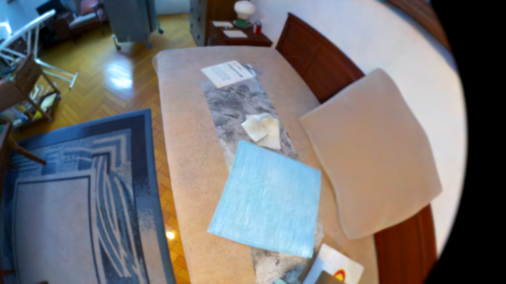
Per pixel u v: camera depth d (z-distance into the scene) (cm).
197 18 131.4
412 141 15.7
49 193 80.8
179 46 166.8
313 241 30.9
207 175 43.0
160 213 81.5
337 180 34.2
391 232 21.6
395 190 17.9
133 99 123.7
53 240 64.7
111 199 83.8
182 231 36.7
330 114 37.6
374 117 25.2
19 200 73.4
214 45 108.7
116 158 97.2
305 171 43.1
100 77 140.6
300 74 71.1
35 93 133.7
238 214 37.6
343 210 31.0
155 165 95.7
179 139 48.6
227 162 45.0
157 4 210.0
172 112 53.8
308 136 47.6
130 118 113.1
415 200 12.1
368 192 24.3
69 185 85.6
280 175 42.7
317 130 41.5
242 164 44.4
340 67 44.5
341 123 33.9
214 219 37.0
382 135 23.2
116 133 106.6
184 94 57.8
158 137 106.2
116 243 70.8
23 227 63.4
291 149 47.2
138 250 70.0
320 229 33.5
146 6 127.3
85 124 110.5
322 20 46.5
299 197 39.0
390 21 15.8
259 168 43.9
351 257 26.2
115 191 86.4
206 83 61.2
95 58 161.9
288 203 38.4
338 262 26.4
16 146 62.1
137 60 152.9
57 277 51.5
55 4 142.8
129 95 126.0
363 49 32.7
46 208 75.0
